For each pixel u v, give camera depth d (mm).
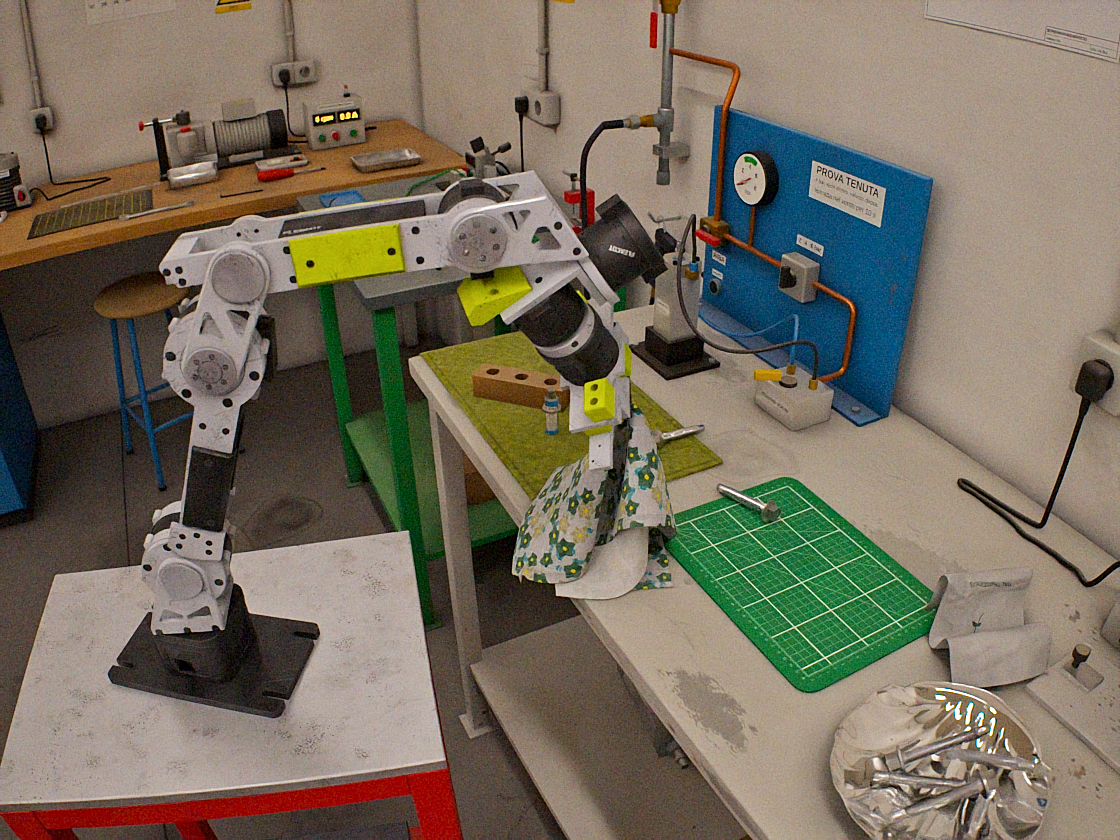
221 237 646
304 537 2349
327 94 2788
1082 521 976
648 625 858
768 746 725
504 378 1215
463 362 1335
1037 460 1026
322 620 896
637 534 879
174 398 3013
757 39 1310
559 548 894
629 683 1606
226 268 594
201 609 784
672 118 1524
